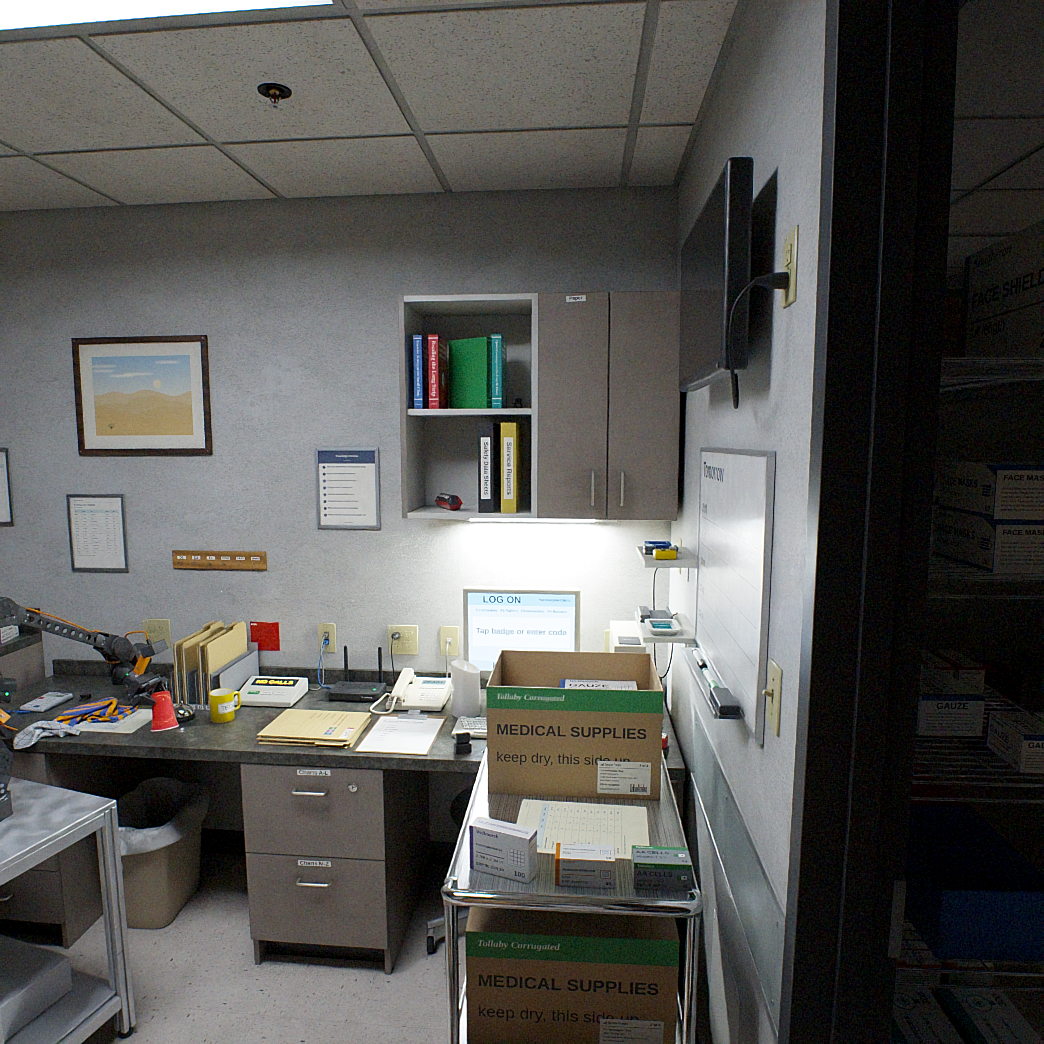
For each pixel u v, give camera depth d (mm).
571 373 2332
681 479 2426
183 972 2317
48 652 2978
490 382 2488
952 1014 1390
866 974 1040
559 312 2313
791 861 1081
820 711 1014
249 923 2563
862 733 999
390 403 2729
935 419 954
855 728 999
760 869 1293
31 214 2766
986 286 1328
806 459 1083
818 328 987
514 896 1231
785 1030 1091
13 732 2367
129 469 2852
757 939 1314
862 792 1009
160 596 2903
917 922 1285
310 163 2318
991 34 1548
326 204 2663
